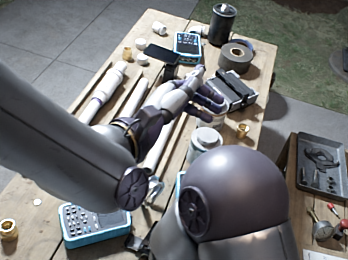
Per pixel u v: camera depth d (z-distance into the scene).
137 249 0.731
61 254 0.711
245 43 1.303
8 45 2.364
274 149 2.078
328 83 2.634
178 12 2.982
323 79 2.659
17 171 0.299
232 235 0.288
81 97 1.001
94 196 0.344
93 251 0.724
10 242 0.712
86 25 2.654
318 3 3.506
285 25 3.133
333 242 1.175
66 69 2.286
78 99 0.994
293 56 2.811
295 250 0.302
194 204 0.300
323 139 1.459
